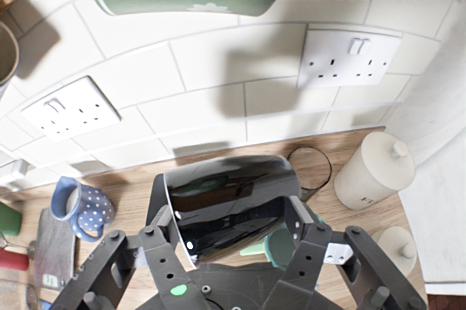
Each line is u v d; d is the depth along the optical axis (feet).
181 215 0.365
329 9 0.488
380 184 0.755
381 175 0.748
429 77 0.776
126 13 0.260
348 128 1.153
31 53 0.408
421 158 2.102
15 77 0.448
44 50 0.425
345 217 1.094
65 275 0.990
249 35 0.574
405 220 1.016
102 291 0.199
